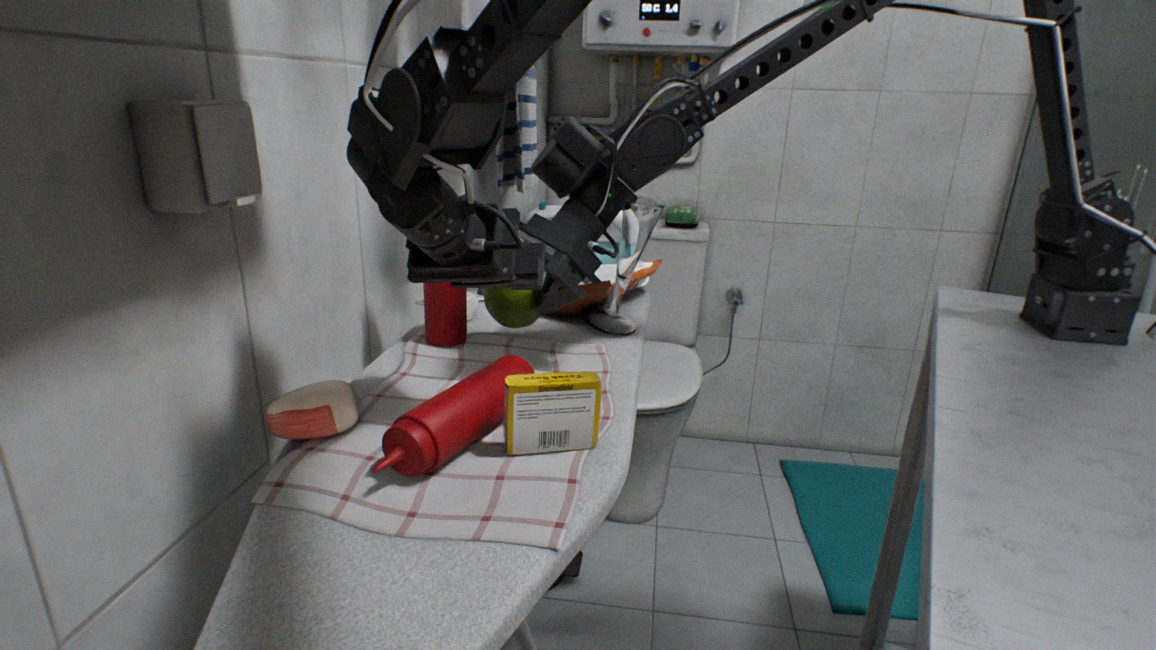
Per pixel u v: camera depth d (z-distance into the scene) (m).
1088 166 0.818
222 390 0.614
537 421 0.592
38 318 0.429
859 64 1.923
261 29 0.633
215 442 0.610
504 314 0.723
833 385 2.259
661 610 1.593
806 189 2.057
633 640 1.503
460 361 0.808
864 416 2.281
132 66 0.488
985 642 0.381
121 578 0.513
